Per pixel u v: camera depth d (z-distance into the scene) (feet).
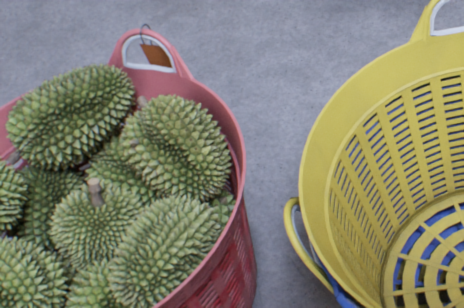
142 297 4.630
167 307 4.659
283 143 7.246
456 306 5.642
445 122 5.739
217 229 5.176
